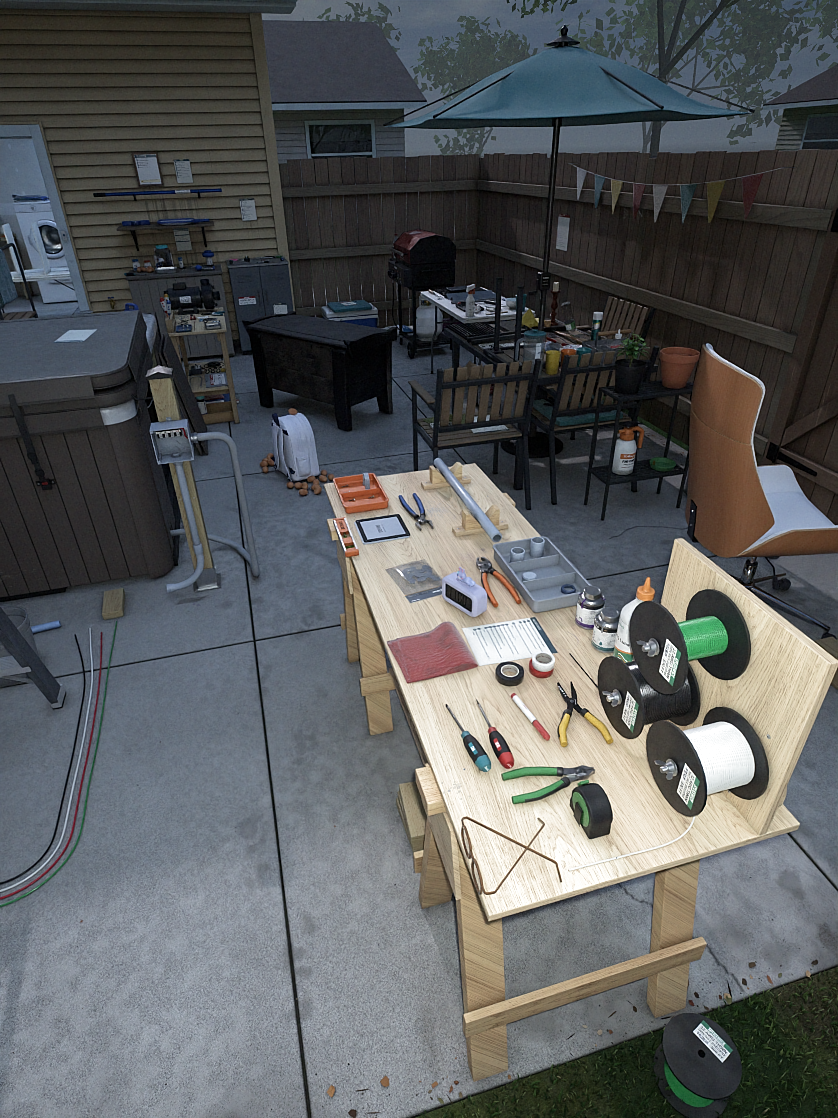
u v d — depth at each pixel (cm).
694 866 148.3
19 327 338.8
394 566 194.3
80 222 652.0
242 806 219.2
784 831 117.8
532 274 646.7
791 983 169.4
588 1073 154.0
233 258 704.3
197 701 261.9
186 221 645.4
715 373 236.9
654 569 335.3
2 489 295.5
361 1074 154.8
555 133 374.5
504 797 124.3
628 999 167.0
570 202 557.9
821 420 346.6
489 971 142.1
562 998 147.7
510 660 157.4
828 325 337.5
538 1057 156.8
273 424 426.9
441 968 174.4
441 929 183.1
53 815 218.0
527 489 389.8
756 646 108.8
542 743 135.4
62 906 191.3
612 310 489.4
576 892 108.9
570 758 131.9
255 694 264.6
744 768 112.0
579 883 109.5
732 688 116.4
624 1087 150.3
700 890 190.9
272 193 681.9
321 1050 159.1
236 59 620.5
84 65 593.4
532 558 195.6
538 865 112.4
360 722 250.2
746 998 167.0
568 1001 149.4
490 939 138.9
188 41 603.9
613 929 182.0
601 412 395.9
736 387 226.7
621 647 146.6
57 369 284.6
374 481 242.6
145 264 673.9
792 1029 160.6
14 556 312.7
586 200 526.7
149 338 401.6
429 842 157.3
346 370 485.6
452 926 183.8
